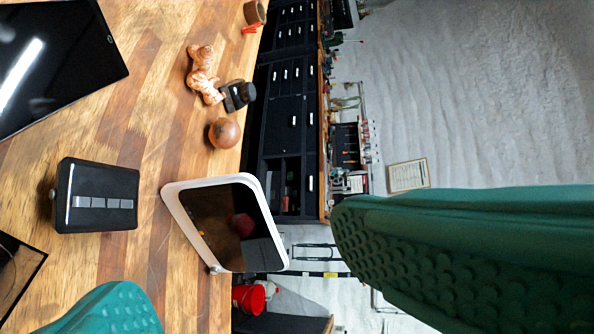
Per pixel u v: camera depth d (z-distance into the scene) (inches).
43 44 5.72
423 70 93.08
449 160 77.91
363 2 142.39
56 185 5.71
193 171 16.47
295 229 104.04
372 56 117.90
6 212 4.84
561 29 40.23
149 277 11.14
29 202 5.65
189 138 16.16
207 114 18.50
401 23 108.36
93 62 8.06
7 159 4.98
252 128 97.93
